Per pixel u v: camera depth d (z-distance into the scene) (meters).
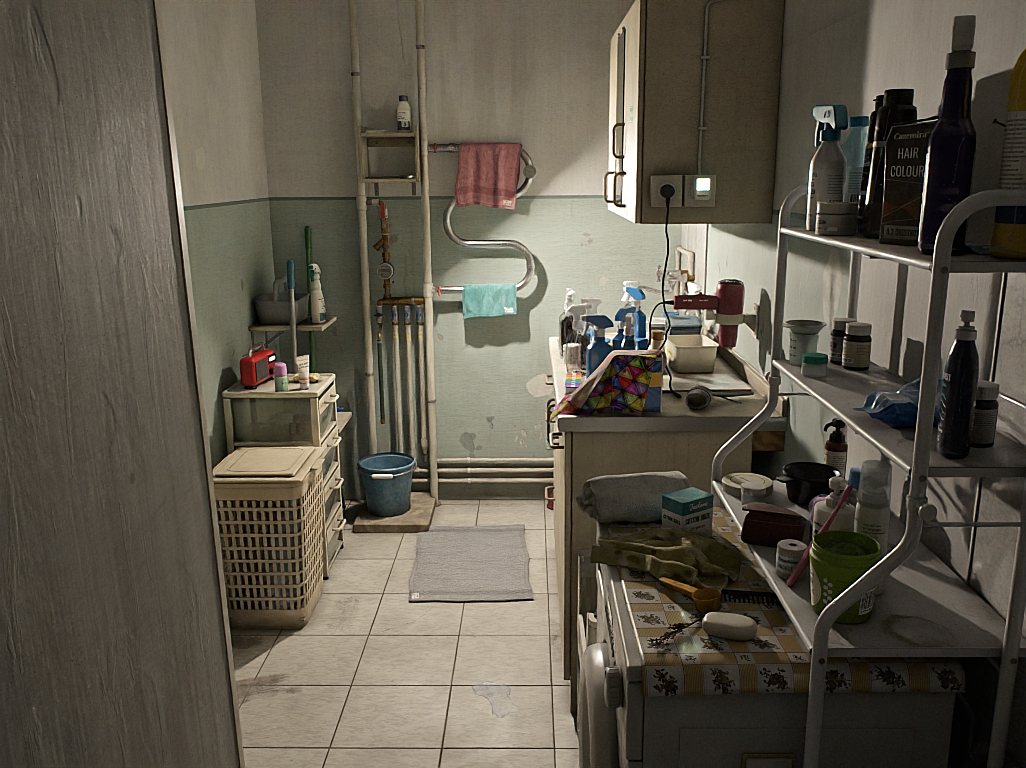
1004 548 1.257
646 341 2.955
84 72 1.157
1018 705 1.223
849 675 1.222
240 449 3.228
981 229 1.338
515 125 3.850
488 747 2.428
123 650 1.231
